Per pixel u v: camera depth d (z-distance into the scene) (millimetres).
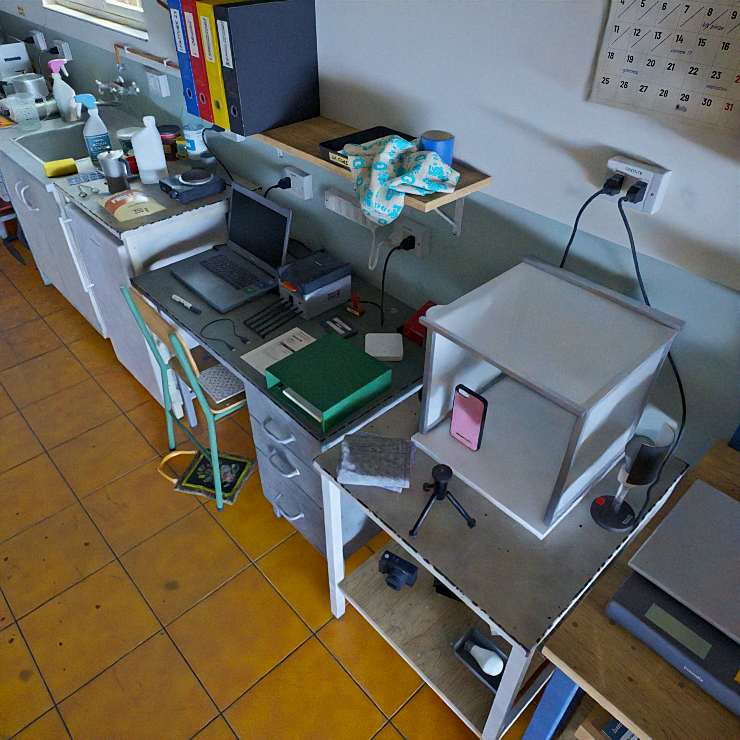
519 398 1528
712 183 1083
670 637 858
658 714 823
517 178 1391
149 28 2370
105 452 2399
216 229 2264
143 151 2195
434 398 1385
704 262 1155
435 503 1289
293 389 1472
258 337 1758
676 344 1275
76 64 3107
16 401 2632
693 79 1022
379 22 1492
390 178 1363
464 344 1126
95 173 2356
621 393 1131
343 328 1769
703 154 1073
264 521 2142
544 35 1194
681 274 1200
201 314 1851
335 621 1852
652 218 1194
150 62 2488
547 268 1343
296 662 1753
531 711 1652
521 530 1235
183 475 2286
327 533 1580
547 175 1328
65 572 1979
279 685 1703
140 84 2649
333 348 1603
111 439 2455
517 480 1317
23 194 2620
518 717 1639
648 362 1161
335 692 1689
